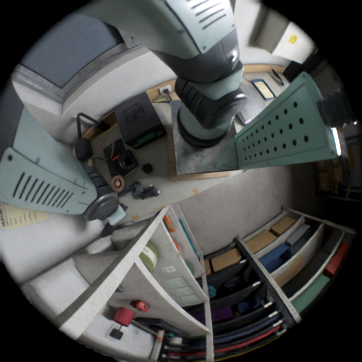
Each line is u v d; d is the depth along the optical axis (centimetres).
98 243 49.6
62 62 16.9
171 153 59.4
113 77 36.1
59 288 14.1
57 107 33.0
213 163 33.8
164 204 60.8
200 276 99.4
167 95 60.5
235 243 124.5
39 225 23.4
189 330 23.4
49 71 15.1
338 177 51.0
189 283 57.6
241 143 29.4
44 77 15.2
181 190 59.9
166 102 60.5
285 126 11.8
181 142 34.9
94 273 28.2
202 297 56.1
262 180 132.7
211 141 30.8
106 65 33.0
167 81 52.2
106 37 19.3
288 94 8.5
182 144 34.9
